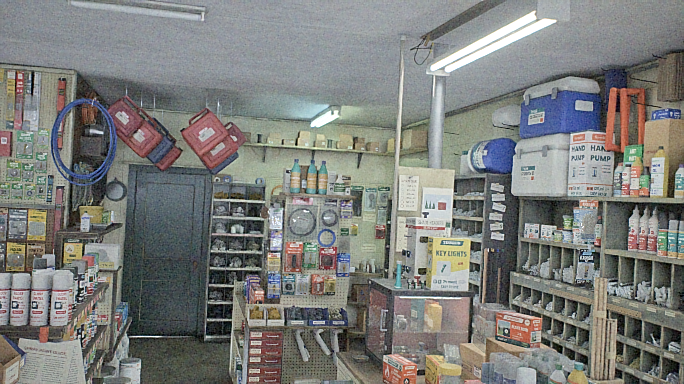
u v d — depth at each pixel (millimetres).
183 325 7760
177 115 7737
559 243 4342
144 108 7634
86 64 5114
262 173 7975
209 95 6401
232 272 7828
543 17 2519
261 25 3659
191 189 7792
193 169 7763
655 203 3819
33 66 5296
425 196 3821
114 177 7572
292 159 8061
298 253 4948
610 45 3689
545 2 2521
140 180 7642
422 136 7236
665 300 3364
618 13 3094
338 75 5014
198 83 5728
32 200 5307
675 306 3312
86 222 4995
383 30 3627
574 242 4202
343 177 5110
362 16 3373
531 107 4681
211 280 7576
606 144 4046
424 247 3371
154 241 7693
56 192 5269
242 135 6629
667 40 3521
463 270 3222
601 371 2239
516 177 4784
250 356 4582
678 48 3676
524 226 4873
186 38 4066
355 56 4320
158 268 7692
